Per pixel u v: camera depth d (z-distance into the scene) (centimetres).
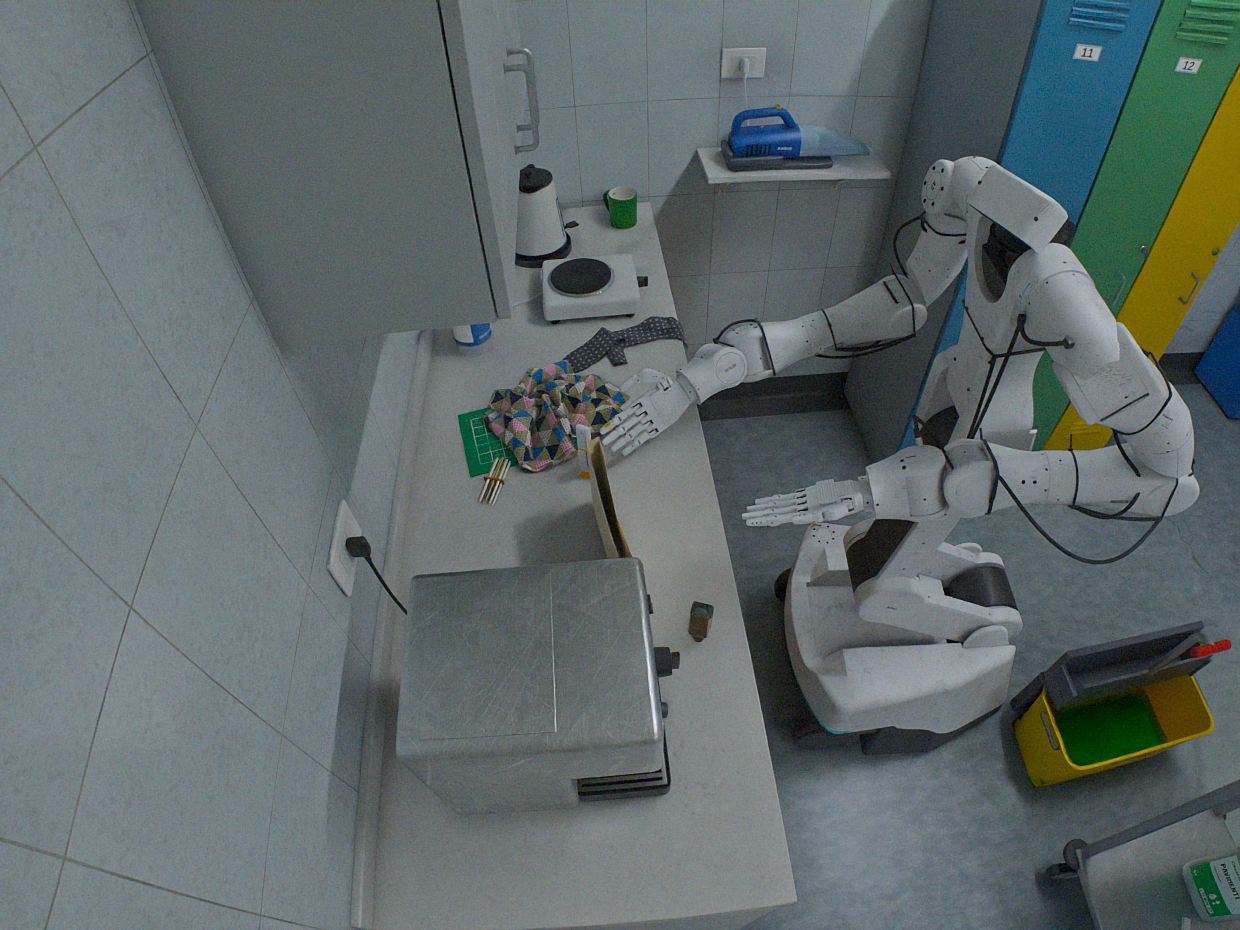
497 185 75.9
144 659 49.7
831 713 157.8
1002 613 155.9
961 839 163.3
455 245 73.4
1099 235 161.6
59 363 42.4
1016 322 88.2
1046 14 117.9
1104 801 164.5
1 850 31.4
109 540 47.2
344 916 78.1
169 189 57.2
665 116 182.6
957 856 160.5
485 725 72.6
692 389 129.2
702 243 215.8
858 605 149.5
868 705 153.3
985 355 98.7
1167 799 162.0
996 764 175.5
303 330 79.9
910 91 179.3
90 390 46.0
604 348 155.4
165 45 52.2
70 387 43.7
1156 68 125.5
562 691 75.0
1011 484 90.8
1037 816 164.6
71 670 40.7
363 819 88.4
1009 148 142.5
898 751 173.8
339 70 57.3
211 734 57.8
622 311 161.4
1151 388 72.0
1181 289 176.7
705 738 99.9
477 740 71.5
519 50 96.1
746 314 239.3
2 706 33.7
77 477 44.0
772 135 174.8
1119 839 129.4
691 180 198.6
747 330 130.1
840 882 159.4
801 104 181.8
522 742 71.3
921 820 167.8
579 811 93.6
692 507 127.5
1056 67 126.8
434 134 63.5
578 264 167.1
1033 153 143.4
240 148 61.6
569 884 87.0
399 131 62.8
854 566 154.2
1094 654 155.1
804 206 207.6
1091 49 123.0
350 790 88.4
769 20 163.1
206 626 60.0
